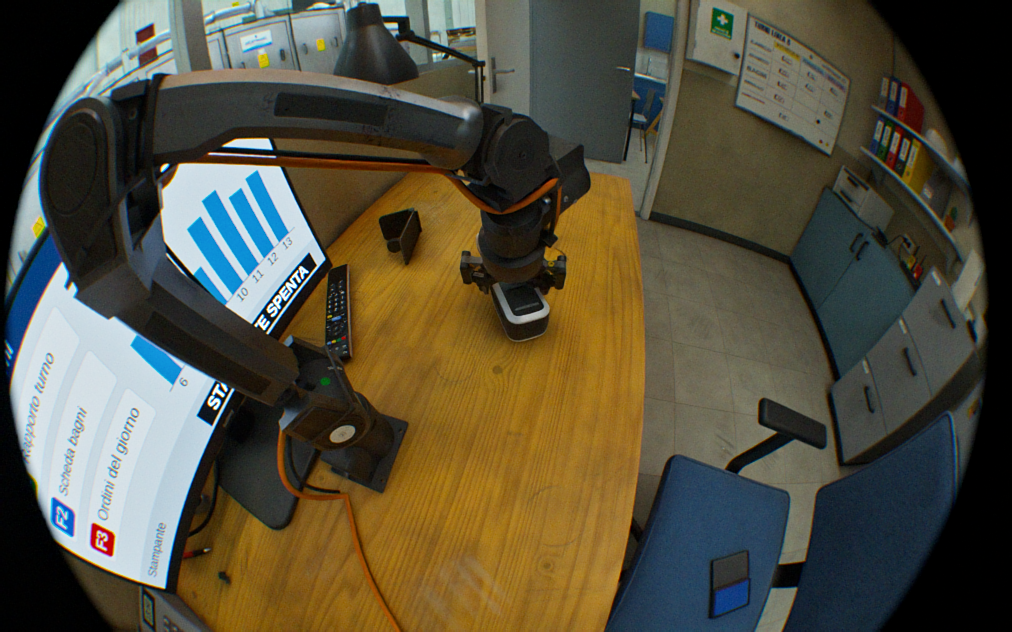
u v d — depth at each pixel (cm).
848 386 79.9
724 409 106.4
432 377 41.7
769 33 62.7
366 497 30.8
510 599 23.3
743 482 49.8
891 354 50.2
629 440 34.5
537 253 31.2
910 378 34.3
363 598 22.5
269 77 7.9
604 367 41.6
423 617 21.6
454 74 96.2
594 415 37.1
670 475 55.0
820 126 84.8
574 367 41.9
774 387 108.9
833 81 54.4
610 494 30.4
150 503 11.5
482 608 22.6
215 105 6.8
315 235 36.6
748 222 166.2
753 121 114.0
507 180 20.4
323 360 26.4
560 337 45.3
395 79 32.4
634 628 33.5
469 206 71.3
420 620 21.4
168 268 10.6
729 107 116.1
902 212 49.6
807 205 130.2
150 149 5.2
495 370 42.1
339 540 26.9
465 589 24.1
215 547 22.0
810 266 136.7
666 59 303.1
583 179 26.9
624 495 30.1
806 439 35.2
